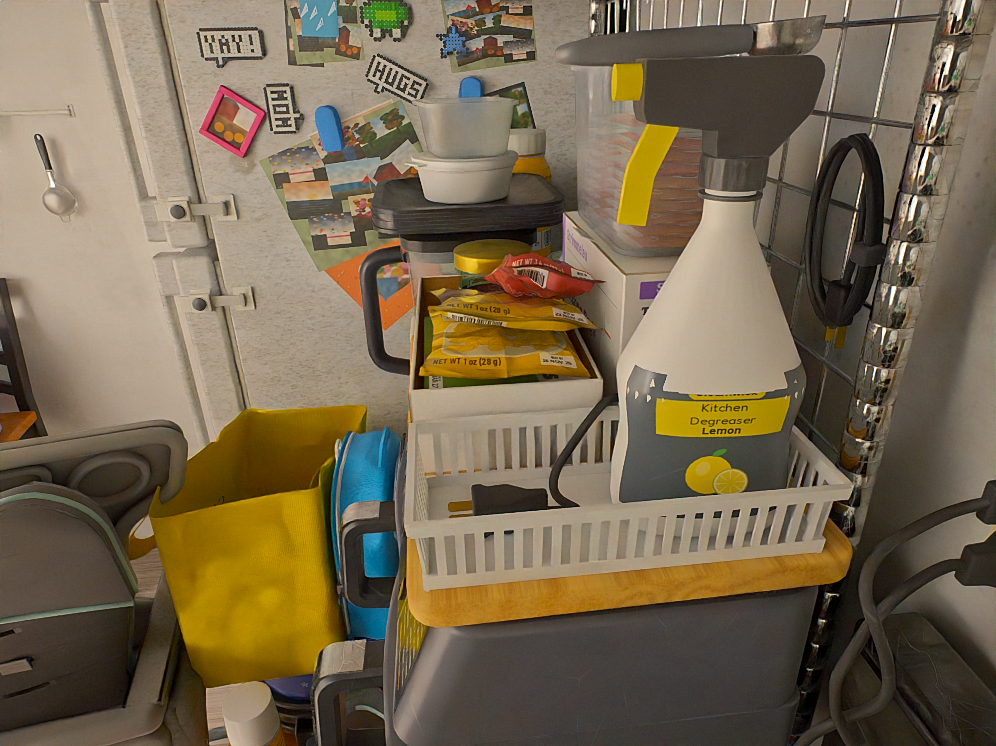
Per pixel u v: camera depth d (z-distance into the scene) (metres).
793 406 0.358
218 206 1.087
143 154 1.780
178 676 0.918
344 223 1.130
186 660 0.940
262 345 1.208
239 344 1.202
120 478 0.832
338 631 0.960
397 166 1.100
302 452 1.167
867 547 0.541
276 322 1.192
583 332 0.572
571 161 1.130
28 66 1.664
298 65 1.021
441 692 0.399
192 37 0.990
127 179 1.802
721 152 0.315
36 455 0.723
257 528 0.876
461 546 0.349
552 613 0.366
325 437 1.174
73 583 0.748
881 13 0.482
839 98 0.538
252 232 1.120
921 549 0.478
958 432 0.436
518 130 0.901
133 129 1.751
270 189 1.094
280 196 1.099
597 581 0.366
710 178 0.324
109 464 0.808
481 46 1.038
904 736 0.391
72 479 0.782
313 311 1.191
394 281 1.184
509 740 0.423
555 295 0.501
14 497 0.693
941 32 0.323
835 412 0.573
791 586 0.380
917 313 0.377
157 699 0.820
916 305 0.374
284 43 1.007
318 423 1.157
